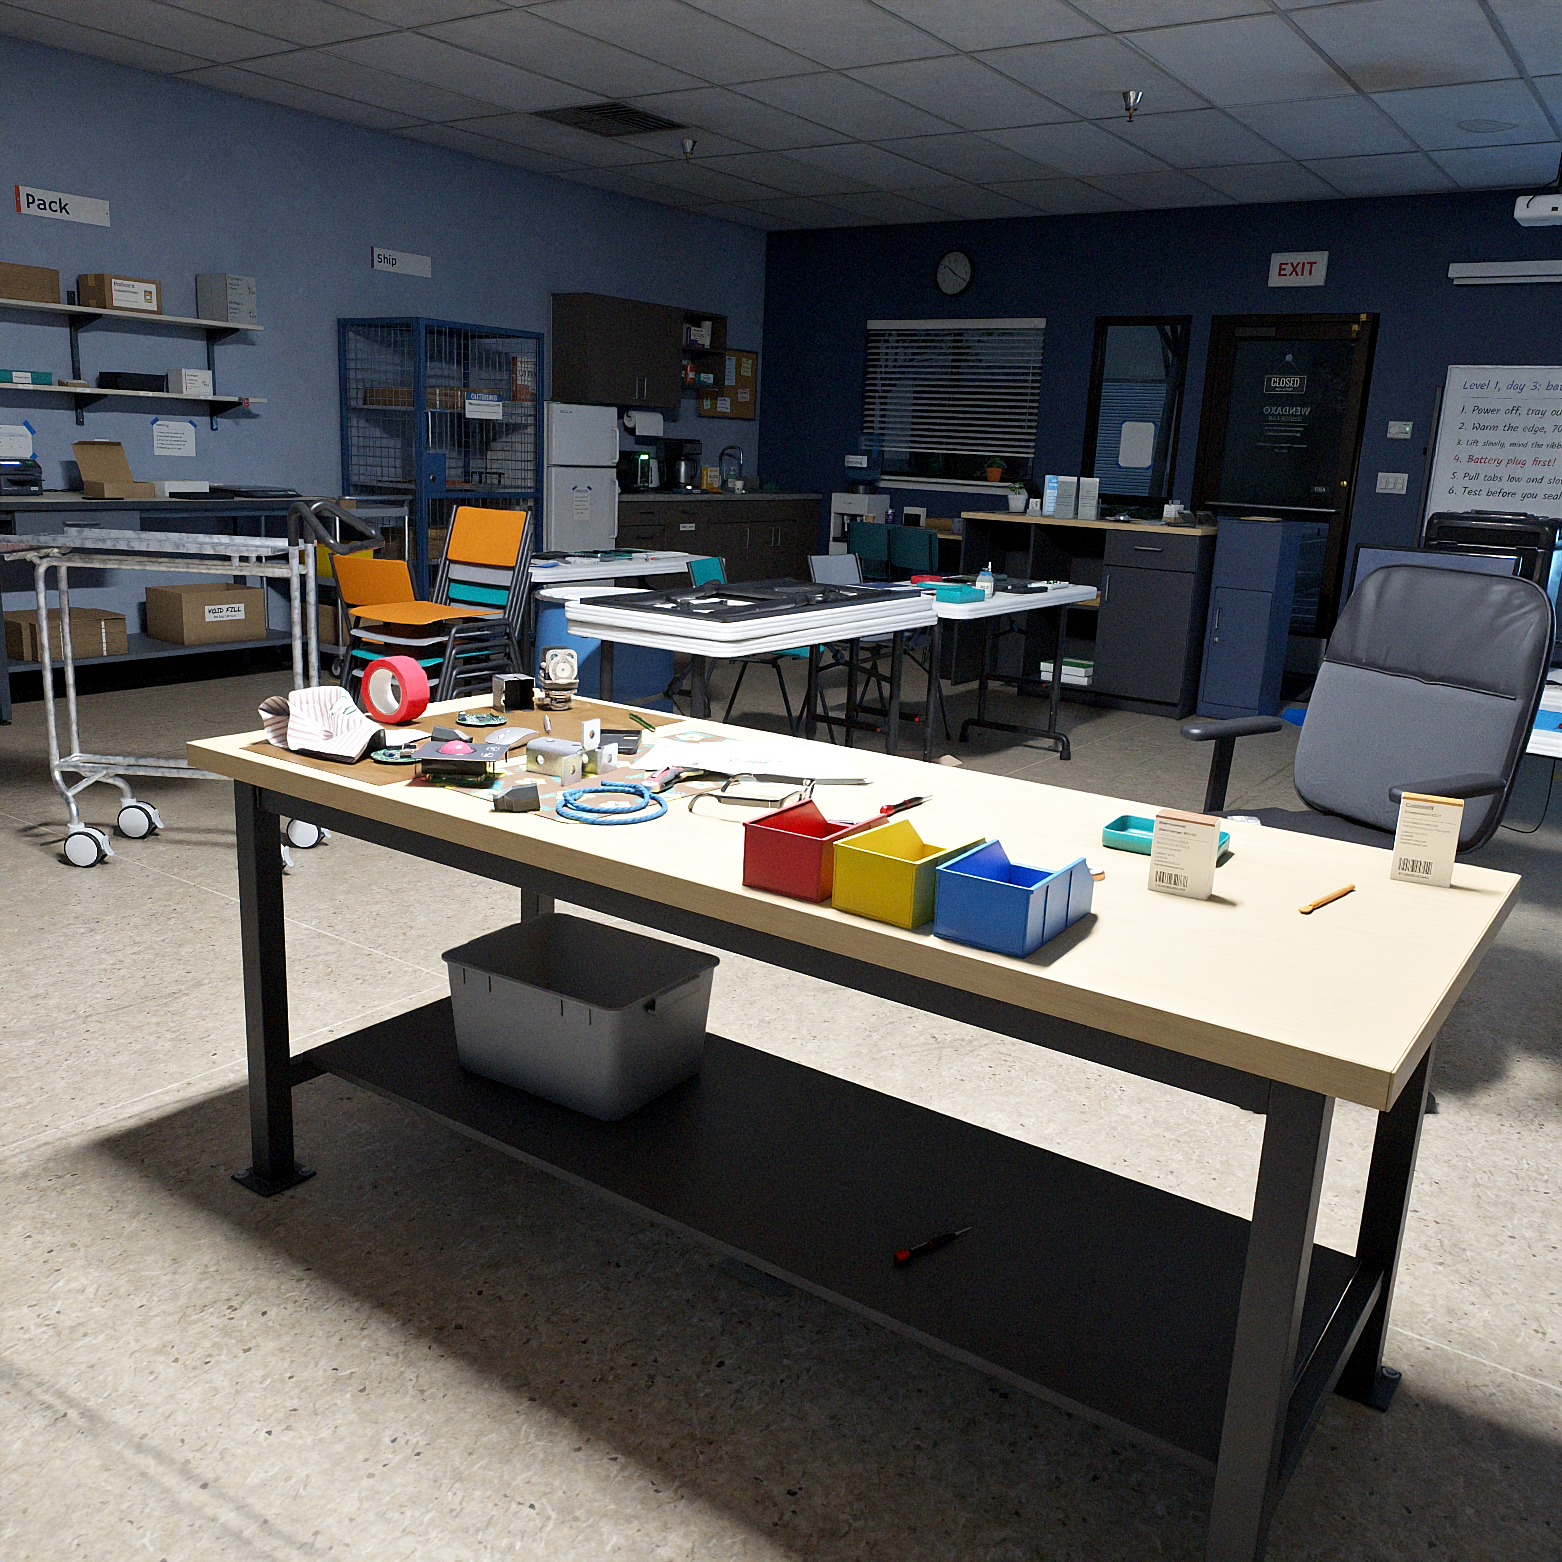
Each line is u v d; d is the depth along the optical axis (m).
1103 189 8.017
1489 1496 1.754
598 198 8.724
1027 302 9.112
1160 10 4.787
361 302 7.427
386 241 7.490
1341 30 4.913
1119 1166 2.529
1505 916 1.713
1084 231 8.814
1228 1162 2.562
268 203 6.885
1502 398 7.214
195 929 3.483
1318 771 3.096
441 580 4.897
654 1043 2.190
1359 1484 1.764
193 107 6.489
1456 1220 2.400
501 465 8.197
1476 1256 2.292
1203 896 1.626
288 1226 2.218
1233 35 5.018
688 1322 2.024
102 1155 2.404
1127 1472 1.766
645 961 2.391
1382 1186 1.875
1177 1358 1.650
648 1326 2.011
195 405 6.754
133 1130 2.493
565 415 7.966
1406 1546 1.666
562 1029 2.149
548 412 7.927
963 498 9.619
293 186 6.981
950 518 9.703
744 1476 1.728
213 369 6.773
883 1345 1.993
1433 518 4.690
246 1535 1.601
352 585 5.118
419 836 1.962
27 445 6.137
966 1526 1.665
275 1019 2.277
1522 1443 1.853
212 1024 2.943
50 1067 2.716
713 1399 1.864
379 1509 1.648
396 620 4.468
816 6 4.920
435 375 7.871
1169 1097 2.813
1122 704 7.113
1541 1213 2.436
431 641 4.428
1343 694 3.057
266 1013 2.260
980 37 5.196
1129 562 6.904
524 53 5.711
